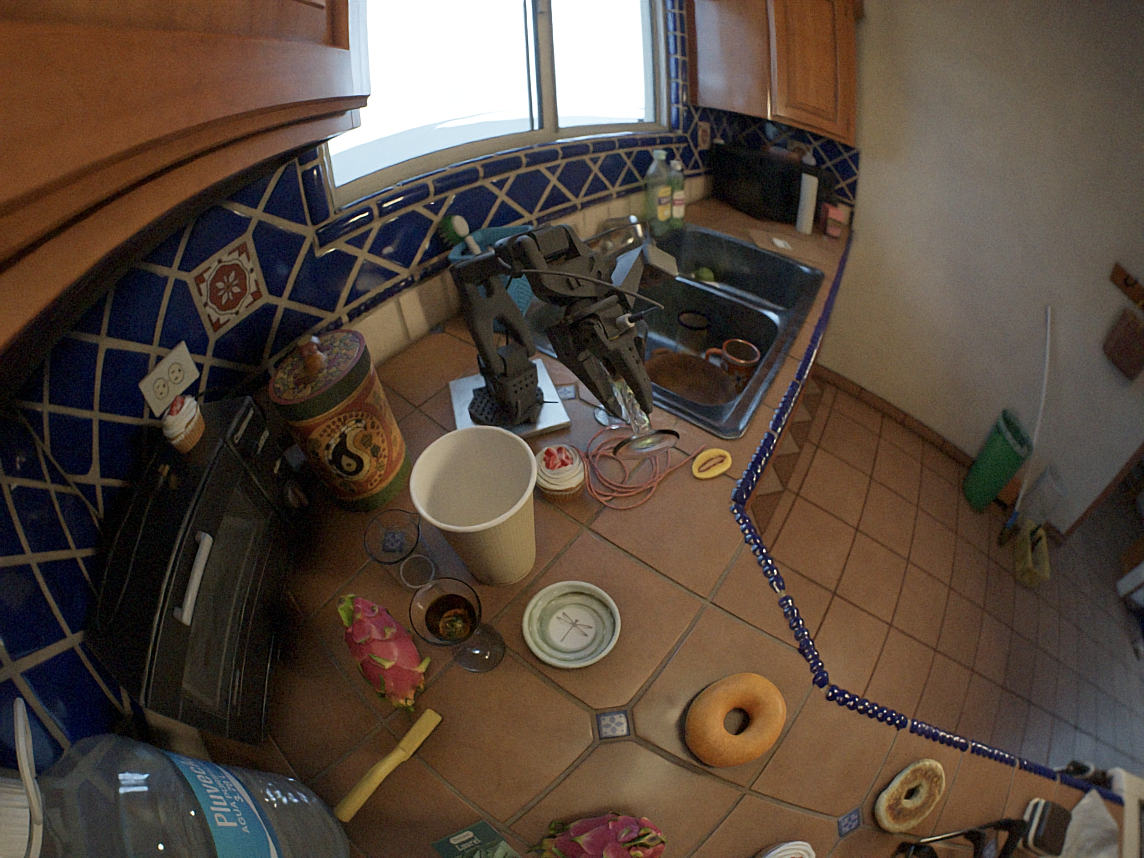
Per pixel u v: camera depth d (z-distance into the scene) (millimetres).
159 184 60
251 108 86
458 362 725
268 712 271
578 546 471
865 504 1488
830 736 265
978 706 609
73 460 197
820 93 838
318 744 271
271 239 441
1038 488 966
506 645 389
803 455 1713
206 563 256
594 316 324
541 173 825
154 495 247
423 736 284
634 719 324
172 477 277
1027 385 975
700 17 784
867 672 967
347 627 310
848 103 851
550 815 247
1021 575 905
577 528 488
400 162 607
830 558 1340
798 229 1292
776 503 1550
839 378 1990
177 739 158
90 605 143
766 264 1096
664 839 167
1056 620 608
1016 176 521
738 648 367
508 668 369
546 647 376
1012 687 556
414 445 589
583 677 361
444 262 750
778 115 946
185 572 219
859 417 1862
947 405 1503
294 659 346
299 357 388
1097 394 513
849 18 532
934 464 1583
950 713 669
